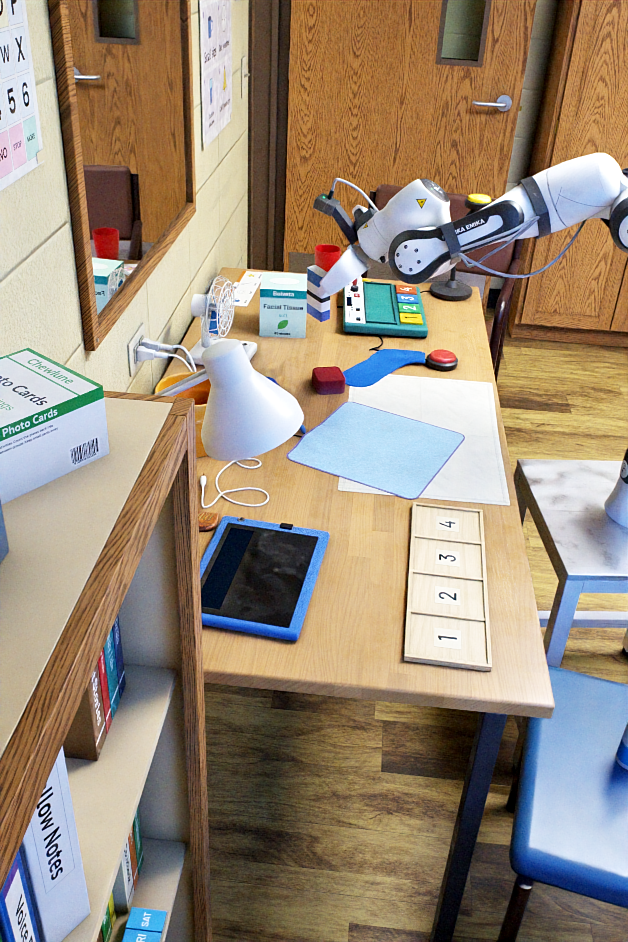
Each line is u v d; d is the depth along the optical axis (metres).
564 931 1.684
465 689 1.199
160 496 0.779
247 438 1.051
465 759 2.017
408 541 1.477
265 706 2.124
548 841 1.332
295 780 1.947
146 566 1.003
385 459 1.692
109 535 0.695
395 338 2.183
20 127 1.108
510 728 2.101
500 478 1.655
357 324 2.169
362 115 3.769
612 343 4.038
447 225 1.561
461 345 2.166
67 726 0.571
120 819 0.908
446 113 3.720
